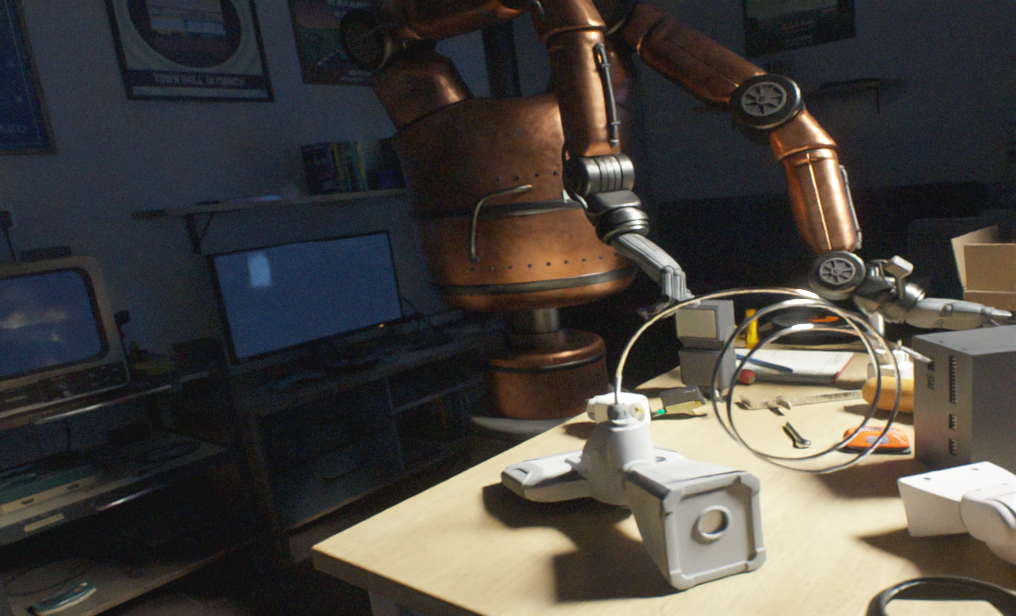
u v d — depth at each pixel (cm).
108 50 200.5
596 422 90.5
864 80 321.4
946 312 92.3
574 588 56.8
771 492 70.0
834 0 331.4
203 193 222.4
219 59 223.8
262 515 196.6
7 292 146.7
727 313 98.1
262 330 219.6
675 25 111.6
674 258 389.9
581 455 69.0
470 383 249.0
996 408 64.2
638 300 334.3
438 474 252.8
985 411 64.2
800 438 81.6
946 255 175.7
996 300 105.2
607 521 67.3
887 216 321.8
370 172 268.3
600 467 66.2
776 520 64.4
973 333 69.9
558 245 110.3
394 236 278.0
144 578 170.7
